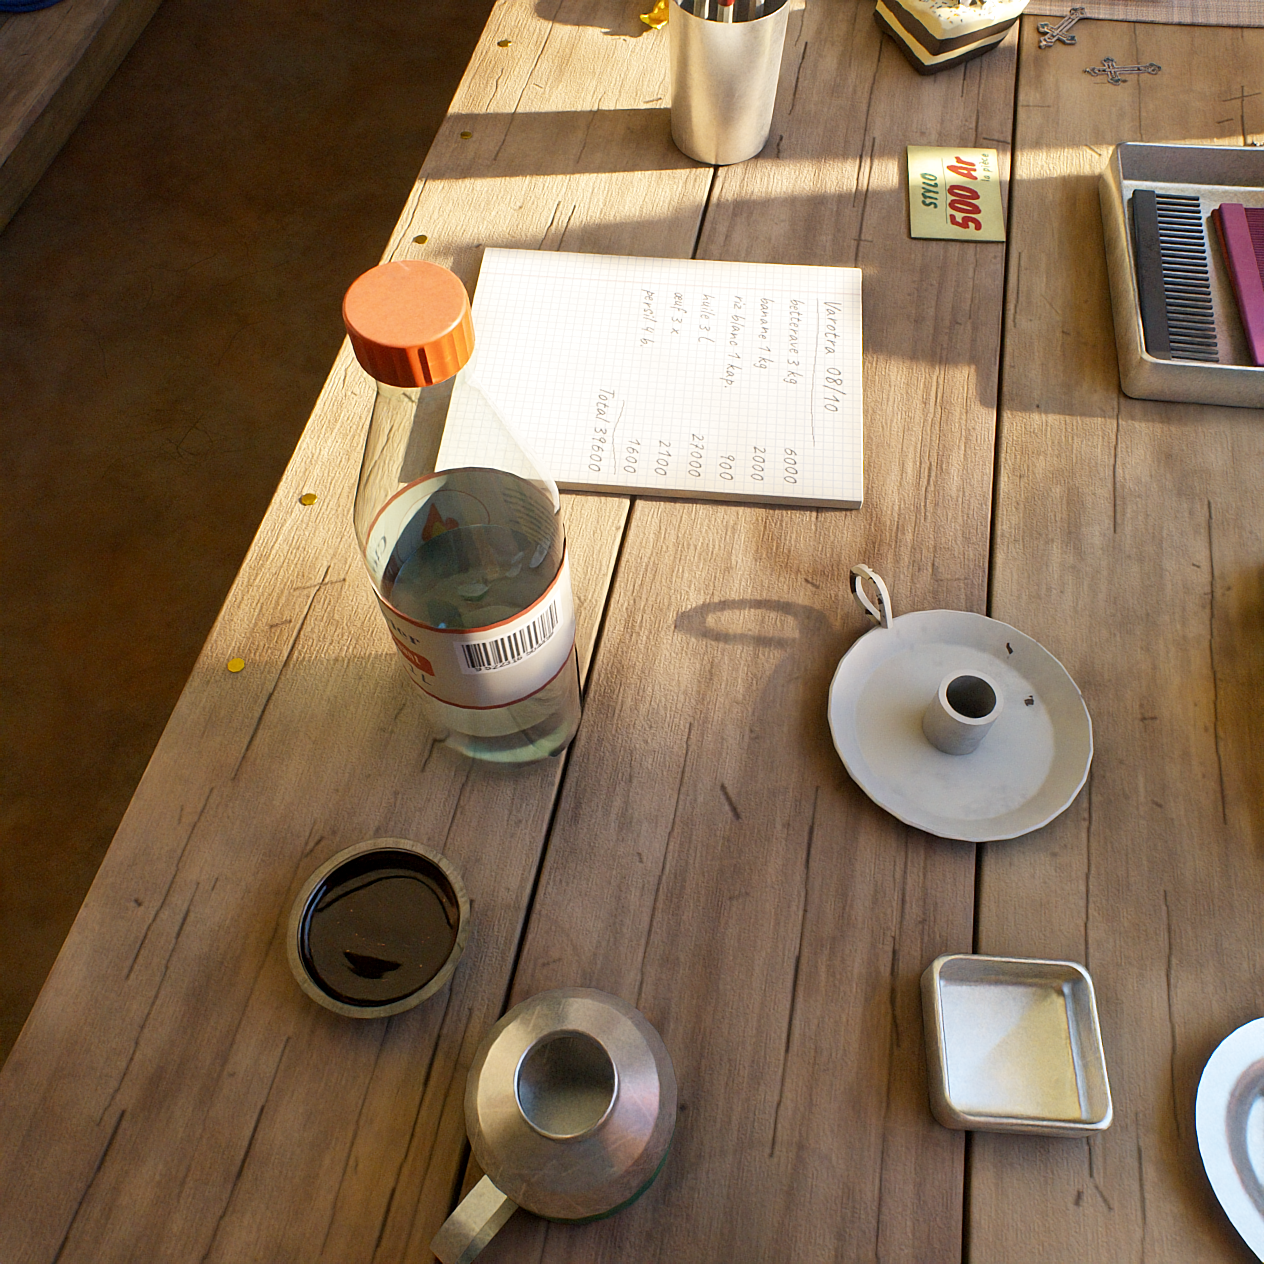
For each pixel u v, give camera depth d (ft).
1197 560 1.817
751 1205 1.346
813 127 2.392
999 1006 1.451
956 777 1.617
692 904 1.531
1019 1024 1.439
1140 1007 1.460
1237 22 2.537
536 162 2.335
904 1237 1.329
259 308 6.223
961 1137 1.383
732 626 1.759
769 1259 1.317
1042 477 1.906
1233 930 1.511
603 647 1.740
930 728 1.625
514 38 2.555
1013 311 2.108
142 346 6.076
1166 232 2.199
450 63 7.363
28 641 5.132
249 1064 1.428
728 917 1.521
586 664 1.724
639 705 1.687
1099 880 1.546
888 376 2.028
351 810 1.602
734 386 1.981
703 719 1.675
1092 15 2.566
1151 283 2.103
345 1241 1.328
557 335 2.047
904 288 2.143
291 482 1.907
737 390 1.977
